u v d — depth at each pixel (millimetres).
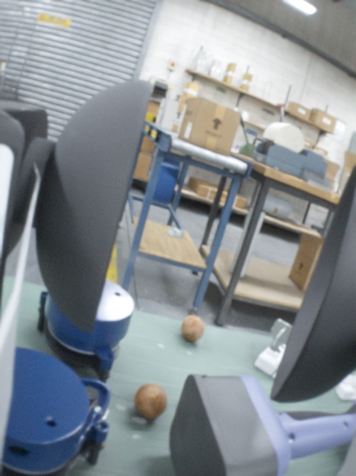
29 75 4531
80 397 180
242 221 5431
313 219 5909
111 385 285
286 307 2229
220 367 362
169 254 2101
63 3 4326
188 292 2487
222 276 2285
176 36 4783
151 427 255
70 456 159
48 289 54
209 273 2135
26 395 165
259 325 2354
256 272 2584
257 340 440
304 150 2157
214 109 1820
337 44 5154
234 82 5052
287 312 2713
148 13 4577
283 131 2067
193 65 4937
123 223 3424
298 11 4917
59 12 4363
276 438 175
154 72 4879
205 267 2120
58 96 4688
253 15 4692
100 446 198
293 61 5136
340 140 5611
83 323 53
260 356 380
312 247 2497
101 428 200
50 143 58
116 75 4750
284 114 5254
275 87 5209
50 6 4302
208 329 429
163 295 2320
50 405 166
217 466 161
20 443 137
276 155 2083
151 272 2594
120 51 4667
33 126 55
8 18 4220
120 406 266
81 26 4472
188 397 212
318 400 348
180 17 4713
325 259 79
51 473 164
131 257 2029
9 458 139
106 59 4666
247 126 5306
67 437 152
